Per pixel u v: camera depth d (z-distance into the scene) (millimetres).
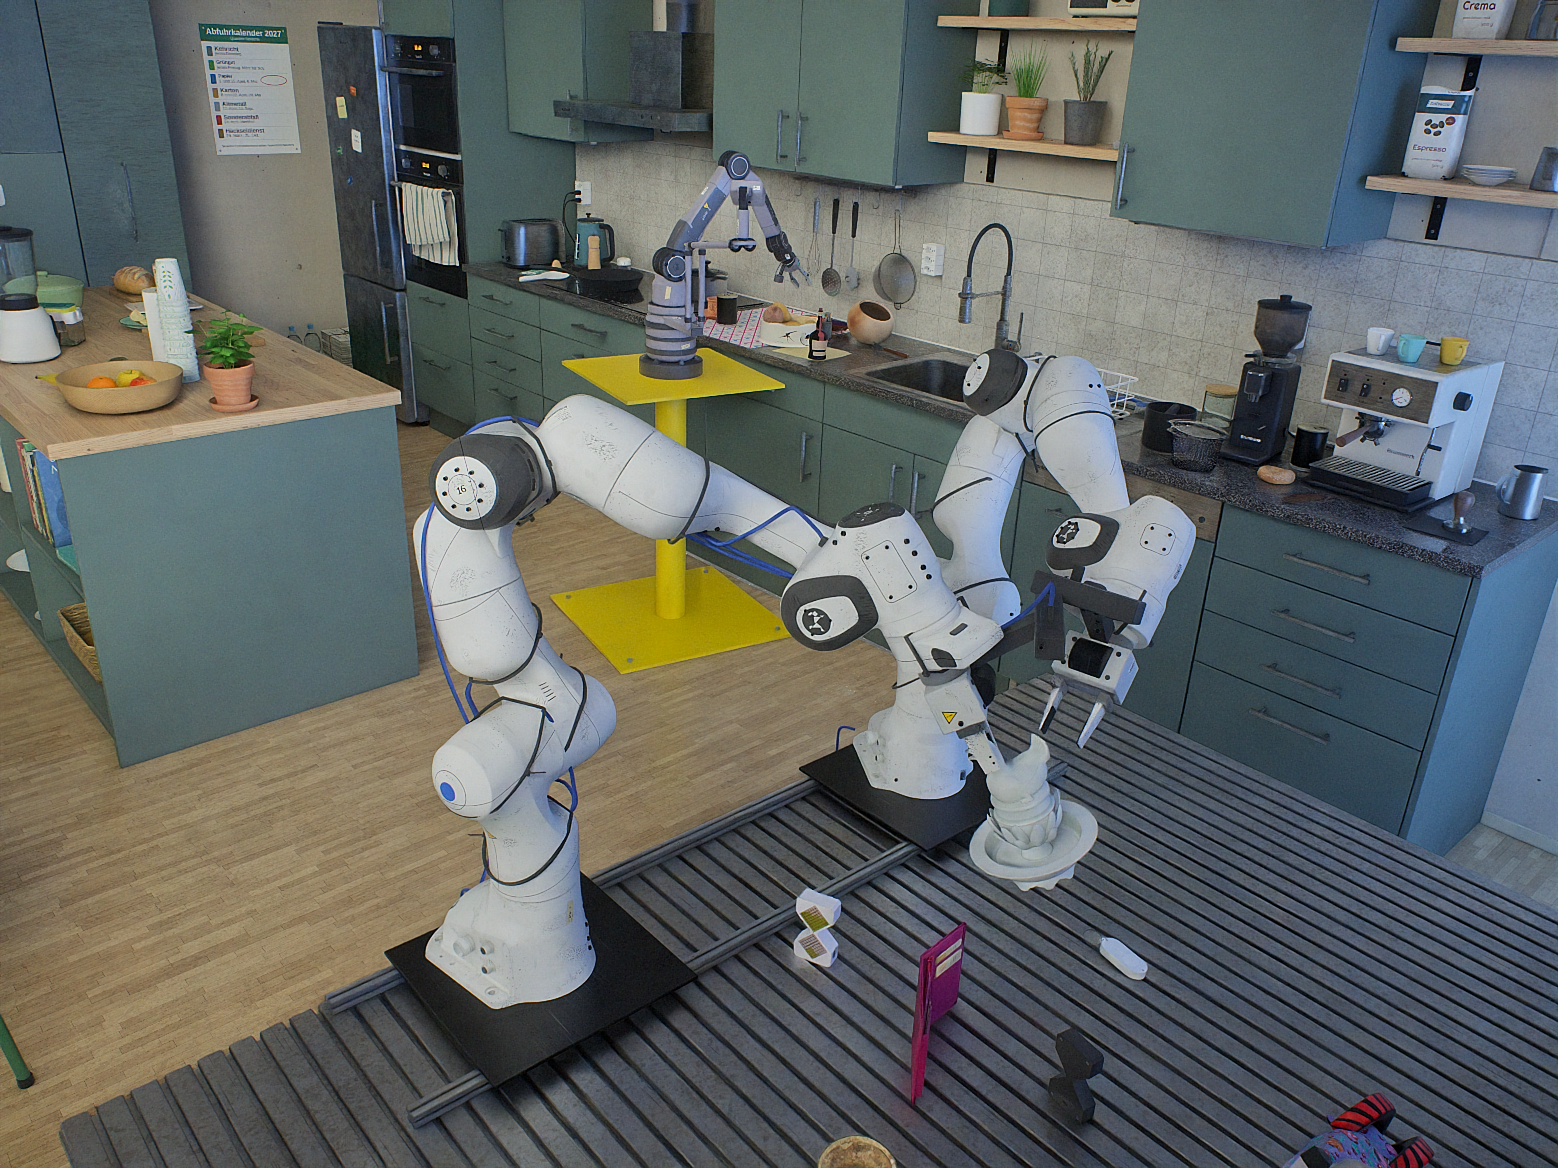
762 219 3871
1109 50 3484
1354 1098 1471
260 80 6358
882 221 4342
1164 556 1443
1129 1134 1408
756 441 4233
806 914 1629
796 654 4059
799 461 4093
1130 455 3172
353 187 5930
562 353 5014
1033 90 3627
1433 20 2904
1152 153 3157
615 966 1592
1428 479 2897
